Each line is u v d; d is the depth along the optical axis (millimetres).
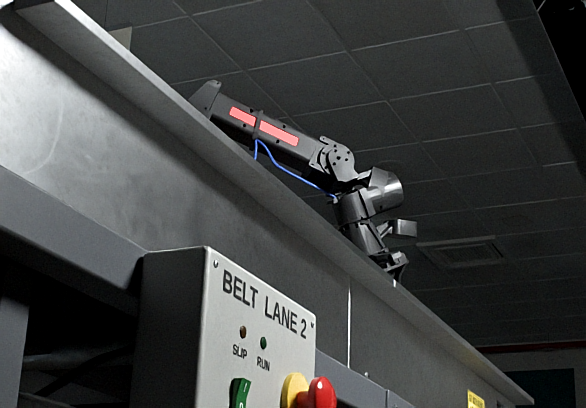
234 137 1755
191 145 928
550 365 10768
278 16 5170
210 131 900
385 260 1694
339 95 5927
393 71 5641
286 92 5920
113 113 830
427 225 7819
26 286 715
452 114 6089
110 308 1182
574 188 7040
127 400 1706
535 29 5182
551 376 10711
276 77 5760
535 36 5243
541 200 7279
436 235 8014
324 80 5769
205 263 754
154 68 5722
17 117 720
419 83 5756
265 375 817
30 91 736
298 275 1122
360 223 1734
